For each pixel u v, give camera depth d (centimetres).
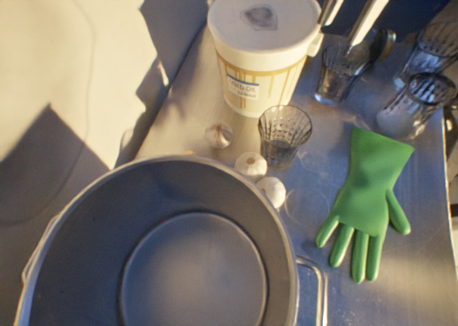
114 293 39.6
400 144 50.8
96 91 40.5
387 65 60.9
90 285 33.4
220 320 39.1
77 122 38.3
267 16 43.2
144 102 54.5
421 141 51.7
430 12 70.9
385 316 38.9
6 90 28.1
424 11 70.7
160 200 39.0
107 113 44.2
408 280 40.9
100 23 38.0
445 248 42.8
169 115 57.4
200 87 60.7
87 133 40.8
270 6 44.6
